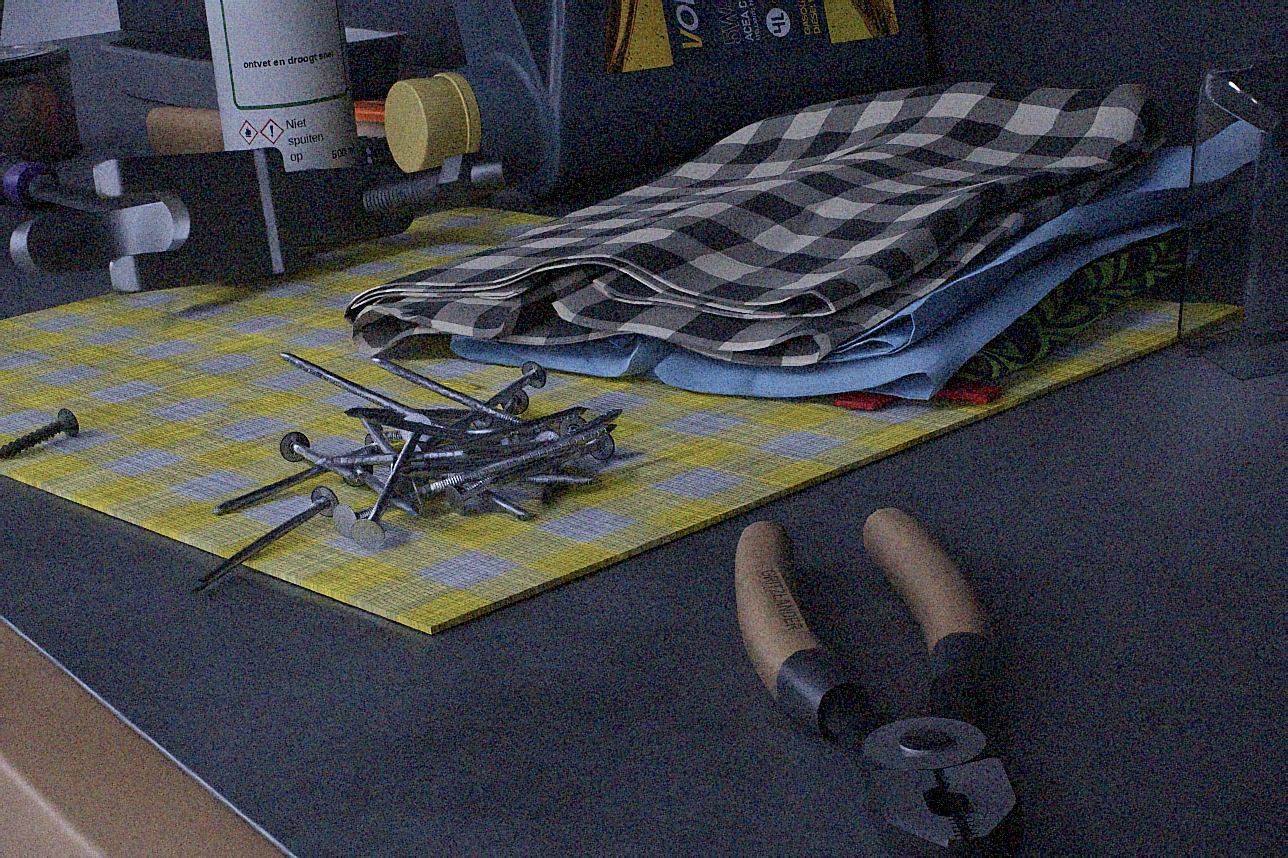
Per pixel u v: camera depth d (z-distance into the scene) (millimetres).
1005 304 718
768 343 706
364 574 584
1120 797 431
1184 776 437
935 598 500
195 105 1504
